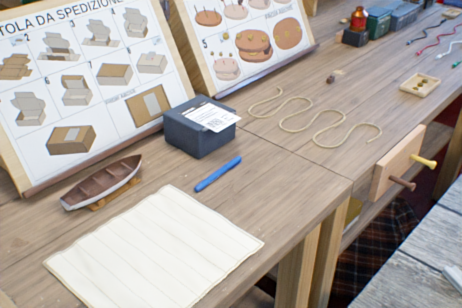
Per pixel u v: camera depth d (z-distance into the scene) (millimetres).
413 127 1145
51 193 936
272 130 1129
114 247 814
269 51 1362
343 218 1147
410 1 1775
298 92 1284
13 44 902
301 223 873
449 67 1420
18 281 760
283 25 1405
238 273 777
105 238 831
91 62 1004
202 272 774
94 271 771
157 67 1111
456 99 2929
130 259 794
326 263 1190
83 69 992
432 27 1685
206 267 786
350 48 1530
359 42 1520
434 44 1553
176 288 748
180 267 779
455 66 1415
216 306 729
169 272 773
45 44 941
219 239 831
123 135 1047
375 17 1542
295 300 1133
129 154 1045
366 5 1877
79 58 987
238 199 926
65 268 778
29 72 919
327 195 938
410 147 1121
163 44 1125
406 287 803
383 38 1601
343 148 1070
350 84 1325
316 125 1149
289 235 848
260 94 1273
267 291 1738
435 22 1729
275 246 826
